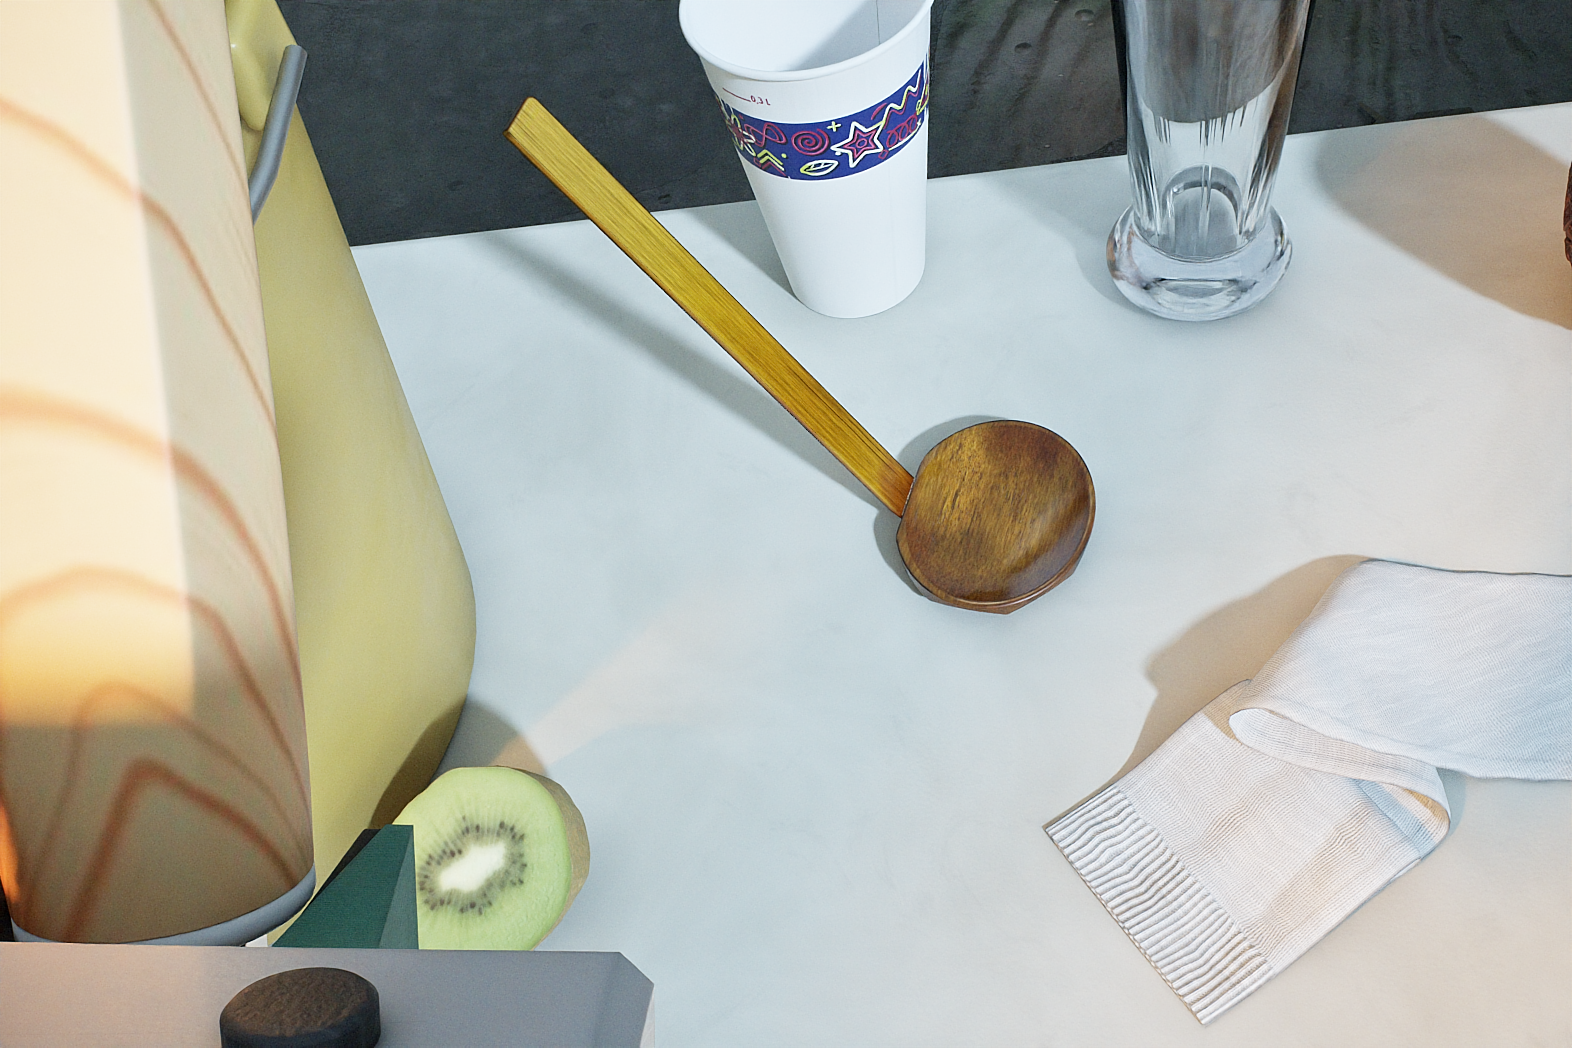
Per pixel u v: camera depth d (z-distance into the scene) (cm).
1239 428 50.7
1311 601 46.5
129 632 10.7
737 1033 41.6
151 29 10.3
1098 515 49.6
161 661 10.8
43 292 10.3
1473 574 45.9
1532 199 54.5
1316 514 48.3
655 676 48.7
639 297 58.8
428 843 42.5
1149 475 50.2
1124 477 50.3
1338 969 40.1
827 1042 41.1
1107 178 58.5
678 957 43.1
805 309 57.1
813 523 51.2
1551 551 46.2
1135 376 52.7
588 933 44.0
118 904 11.1
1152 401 51.9
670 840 45.3
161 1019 6.4
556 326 58.6
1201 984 40.2
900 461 52.2
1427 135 57.2
